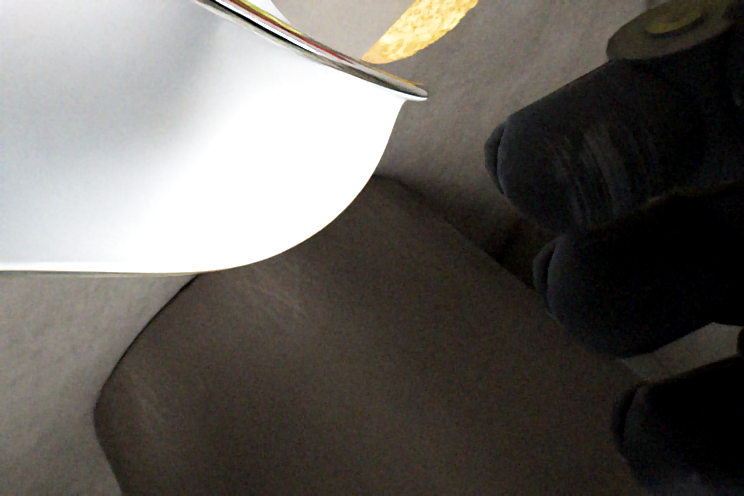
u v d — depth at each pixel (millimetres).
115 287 476
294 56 191
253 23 172
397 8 389
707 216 147
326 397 484
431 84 539
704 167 138
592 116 135
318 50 178
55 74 225
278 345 496
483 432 474
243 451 486
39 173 206
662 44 138
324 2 356
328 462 474
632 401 155
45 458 550
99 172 206
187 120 210
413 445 471
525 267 799
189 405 501
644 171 135
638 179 135
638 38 142
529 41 580
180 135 209
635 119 135
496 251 800
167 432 506
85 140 212
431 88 543
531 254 790
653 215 148
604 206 135
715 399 147
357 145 220
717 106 136
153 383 512
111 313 490
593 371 509
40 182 204
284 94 210
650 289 144
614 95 136
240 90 209
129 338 518
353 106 220
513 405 483
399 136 557
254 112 209
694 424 146
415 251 528
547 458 470
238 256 203
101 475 611
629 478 470
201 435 496
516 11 545
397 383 484
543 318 527
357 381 485
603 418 488
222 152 207
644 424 149
